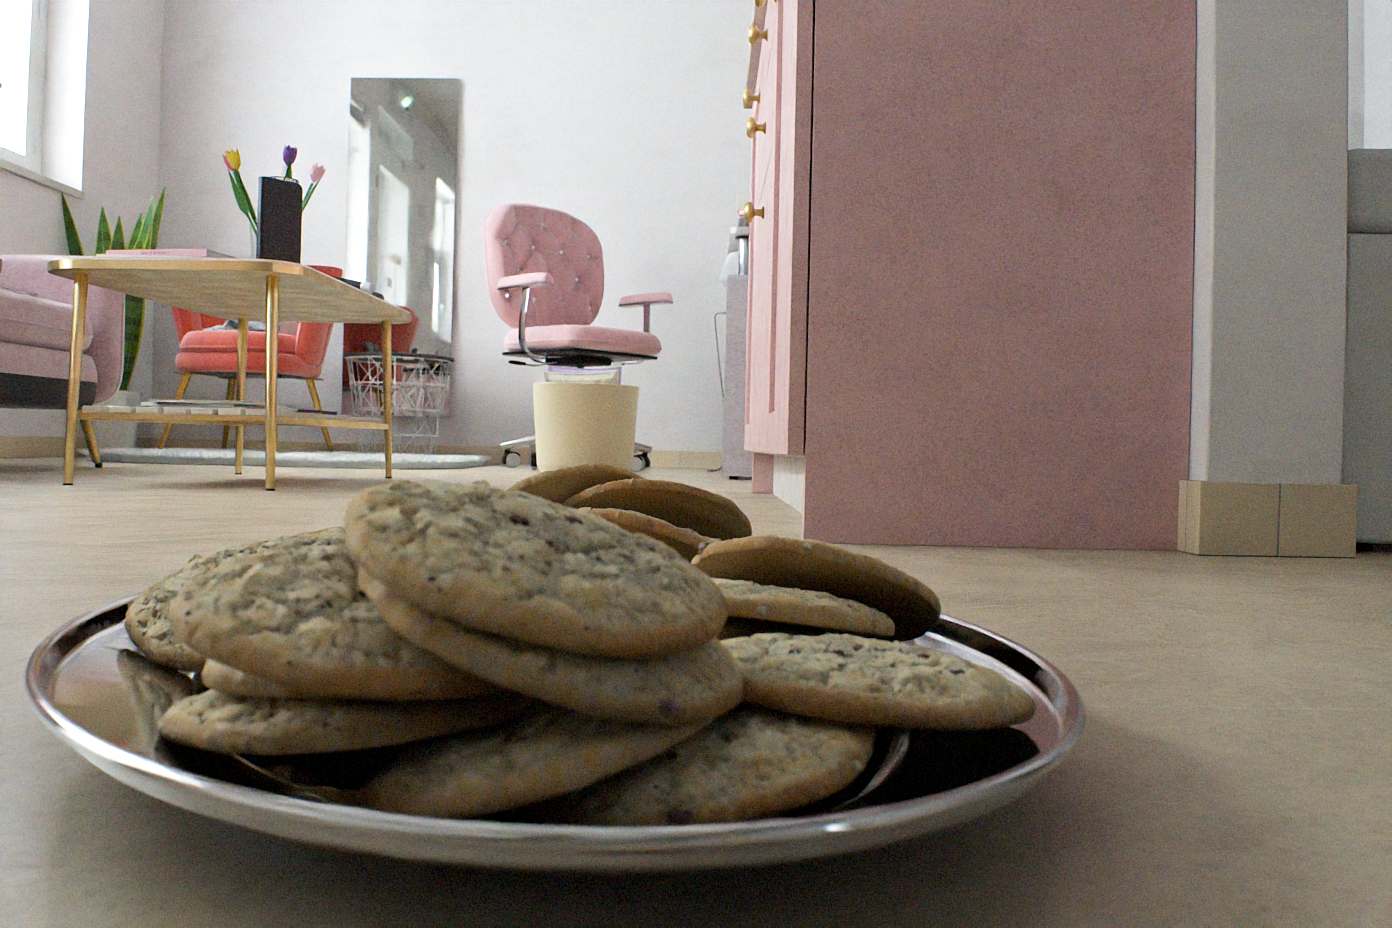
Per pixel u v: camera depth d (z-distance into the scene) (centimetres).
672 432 495.3
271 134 495.3
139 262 200.7
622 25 493.2
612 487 56.6
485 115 494.3
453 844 20.3
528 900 24.8
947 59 120.5
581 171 494.2
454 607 25.4
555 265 441.9
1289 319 116.6
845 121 120.7
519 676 25.9
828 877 26.6
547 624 25.7
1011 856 28.2
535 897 25.0
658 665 28.0
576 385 339.0
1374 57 482.2
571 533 30.9
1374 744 39.6
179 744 30.4
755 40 183.5
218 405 217.1
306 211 495.6
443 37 494.0
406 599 26.9
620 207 494.3
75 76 433.2
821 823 21.1
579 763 26.3
